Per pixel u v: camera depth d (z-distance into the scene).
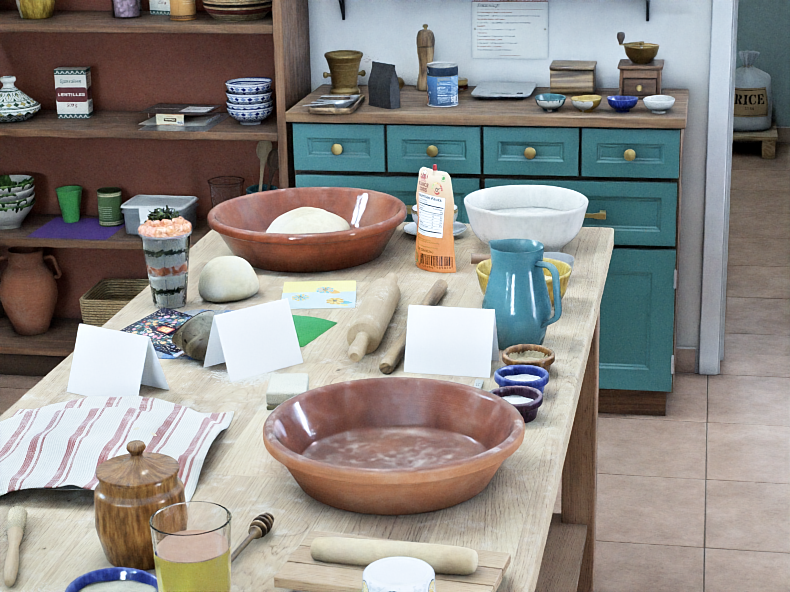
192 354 2.654
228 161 5.089
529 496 2.145
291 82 4.737
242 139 4.739
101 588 1.847
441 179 3.108
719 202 4.835
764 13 8.011
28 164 5.219
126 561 1.955
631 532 3.959
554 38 4.797
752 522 3.998
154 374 2.549
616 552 3.857
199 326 2.645
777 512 4.050
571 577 3.307
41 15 4.857
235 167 5.091
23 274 5.102
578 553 3.410
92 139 5.153
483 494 2.154
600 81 4.809
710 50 4.713
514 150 4.480
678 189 4.441
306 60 4.904
